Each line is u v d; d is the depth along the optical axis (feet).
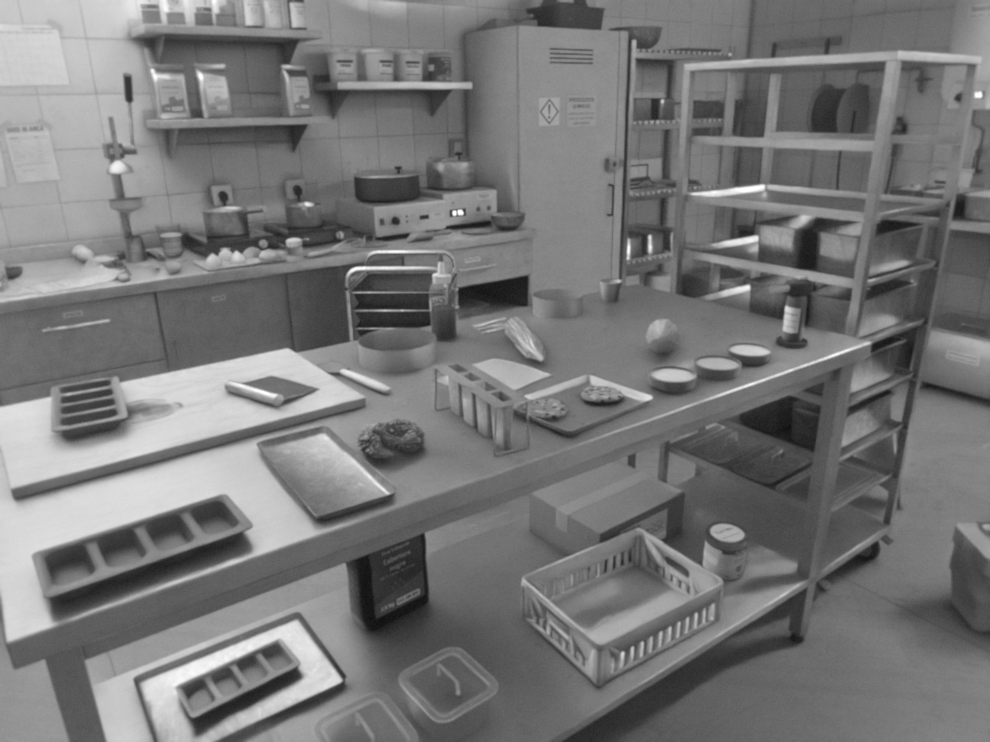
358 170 11.919
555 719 5.157
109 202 9.172
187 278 8.630
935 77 13.532
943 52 13.335
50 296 7.860
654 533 7.065
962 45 11.806
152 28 8.976
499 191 12.472
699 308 6.931
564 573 6.325
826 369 5.600
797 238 6.729
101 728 3.102
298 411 4.552
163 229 10.461
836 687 6.380
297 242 9.653
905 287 6.855
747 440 8.587
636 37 13.081
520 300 12.101
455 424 4.495
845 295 7.196
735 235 17.839
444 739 5.007
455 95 12.568
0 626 7.291
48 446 4.126
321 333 9.907
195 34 9.318
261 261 9.167
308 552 3.349
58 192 9.603
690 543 7.193
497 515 9.154
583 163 12.616
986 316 13.697
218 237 9.869
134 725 5.152
